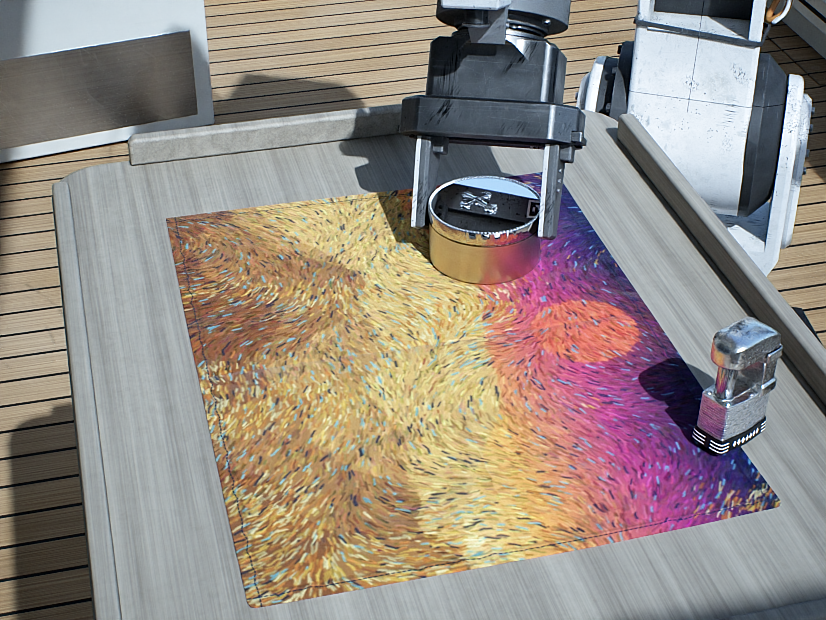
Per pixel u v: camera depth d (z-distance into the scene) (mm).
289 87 2806
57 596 1715
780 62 2887
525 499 807
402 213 1057
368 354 917
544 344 925
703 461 832
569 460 834
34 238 2363
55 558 1766
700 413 832
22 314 2188
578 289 976
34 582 1734
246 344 927
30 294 2231
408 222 1047
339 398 880
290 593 749
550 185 965
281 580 757
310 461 833
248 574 761
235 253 1014
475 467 829
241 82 2825
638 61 1255
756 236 1331
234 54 2929
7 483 1878
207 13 3095
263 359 913
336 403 876
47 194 2478
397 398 880
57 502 1848
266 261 1006
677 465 830
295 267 999
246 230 1039
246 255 1012
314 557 771
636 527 788
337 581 756
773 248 1321
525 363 909
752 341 800
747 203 1286
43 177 2526
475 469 827
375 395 882
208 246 1022
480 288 977
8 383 2050
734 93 1244
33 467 1903
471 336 933
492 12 932
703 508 800
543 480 820
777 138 1261
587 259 1006
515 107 958
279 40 2982
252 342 928
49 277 2270
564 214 1055
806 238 2353
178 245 1023
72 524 1815
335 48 2950
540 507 801
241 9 3112
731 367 801
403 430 856
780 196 1286
